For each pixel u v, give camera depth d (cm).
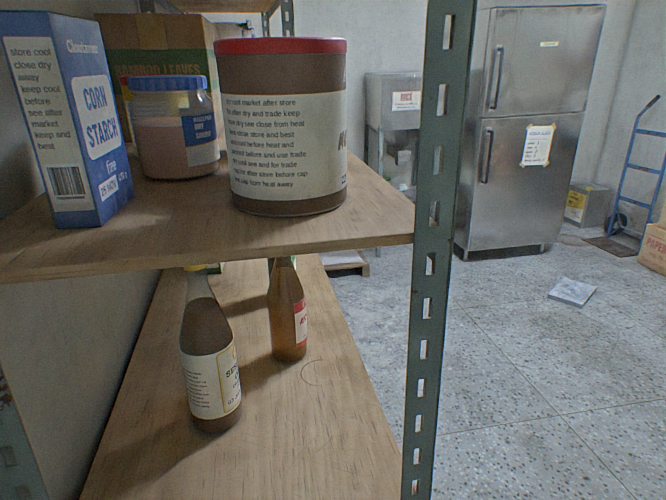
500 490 161.9
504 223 323.1
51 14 37.7
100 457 65.3
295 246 39.7
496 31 270.2
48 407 56.1
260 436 67.9
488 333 251.0
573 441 181.6
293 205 45.4
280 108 41.6
